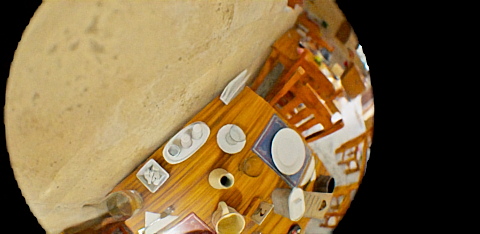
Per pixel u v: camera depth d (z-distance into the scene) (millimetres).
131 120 260
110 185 405
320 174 364
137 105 242
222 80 529
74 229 402
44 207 125
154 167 396
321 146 1115
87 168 234
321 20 1238
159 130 408
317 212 192
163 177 411
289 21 814
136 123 284
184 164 437
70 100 121
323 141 1140
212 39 267
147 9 120
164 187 402
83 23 77
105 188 386
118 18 104
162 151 457
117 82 170
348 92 1424
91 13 76
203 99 516
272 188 381
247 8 252
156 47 179
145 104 260
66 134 141
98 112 176
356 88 1110
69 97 118
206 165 434
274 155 414
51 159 129
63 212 220
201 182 409
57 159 143
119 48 135
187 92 368
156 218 349
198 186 403
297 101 522
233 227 298
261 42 575
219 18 223
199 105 532
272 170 411
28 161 79
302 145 420
